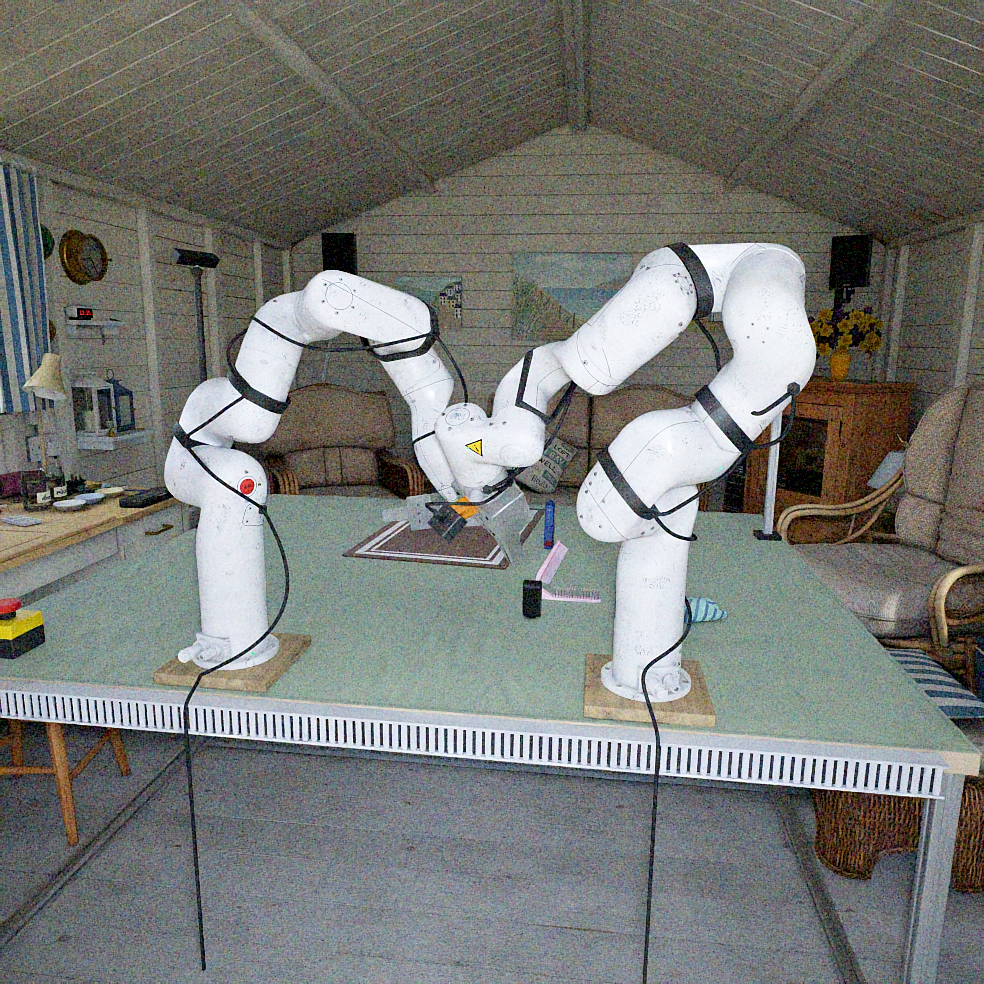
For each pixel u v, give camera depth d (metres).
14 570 1.753
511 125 3.978
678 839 1.899
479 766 2.202
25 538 1.849
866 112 2.735
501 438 0.970
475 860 1.814
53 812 1.977
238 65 2.381
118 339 3.032
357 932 1.590
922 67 2.281
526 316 4.523
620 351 0.853
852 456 3.612
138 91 2.313
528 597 1.334
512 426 0.967
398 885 1.728
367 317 1.072
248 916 1.631
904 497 2.926
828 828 1.800
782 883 1.749
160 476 3.334
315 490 4.025
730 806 2.037
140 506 2.224
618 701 0.999
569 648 1.212
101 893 1.693
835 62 2.347
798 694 1.063
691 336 4.448
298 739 1.007
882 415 3.656
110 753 2.259
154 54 2.155
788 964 1.521
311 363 4.759
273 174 3.402
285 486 3.554
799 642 1.248
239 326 4.079
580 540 1.867
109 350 2.978
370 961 1.516
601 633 1.276
